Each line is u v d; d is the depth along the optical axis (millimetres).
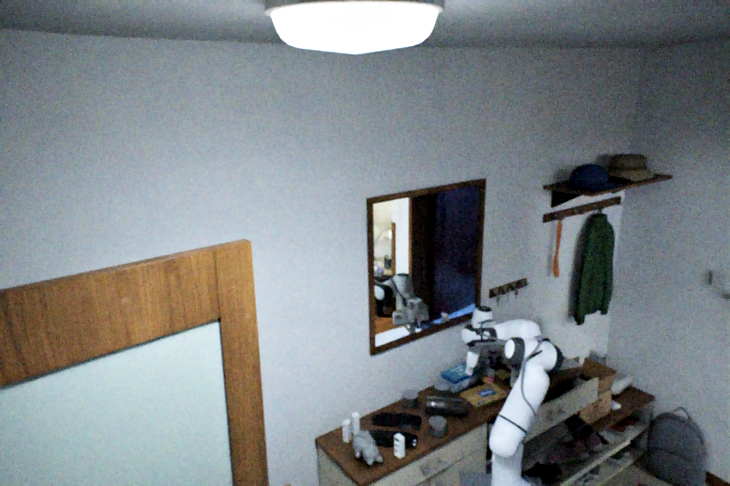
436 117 2502
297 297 2268
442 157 2579
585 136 3201
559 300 3423
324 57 2102
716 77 3072
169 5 997
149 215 1848
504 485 2169
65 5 1028
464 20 1331
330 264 2331
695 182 3236
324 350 2415
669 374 3573
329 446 2418
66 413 1310
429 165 2542
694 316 3381
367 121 2282
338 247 2336
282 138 2070
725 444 3406
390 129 2362
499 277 3030
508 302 3126
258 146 2021
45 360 1241
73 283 1242
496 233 2933
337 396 2518
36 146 1625
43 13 1161
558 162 3109
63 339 1255
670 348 3534
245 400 1605
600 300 3549
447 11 1142
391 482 2315
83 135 1686
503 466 2150
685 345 3457
